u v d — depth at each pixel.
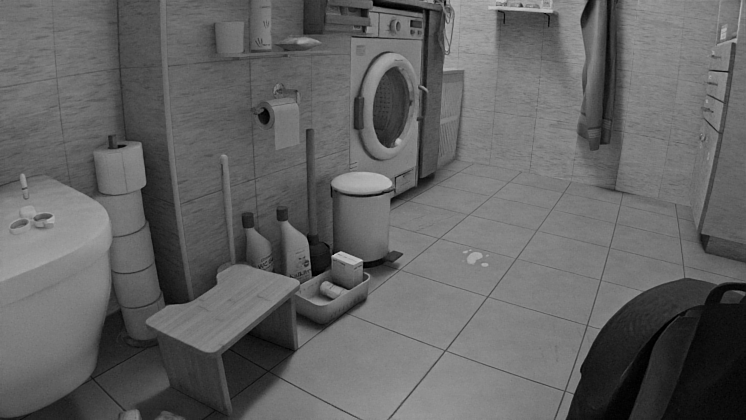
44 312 0.524
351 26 1.370
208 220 1.148
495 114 2.635
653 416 0.515
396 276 1.443
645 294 0.624
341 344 1.110
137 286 1.001
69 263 0.533
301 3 1.251
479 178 2.490
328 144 1.517
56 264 0.514
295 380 0.979
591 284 1.401
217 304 0.925
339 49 1.451
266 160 1.285
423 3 1.885
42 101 0.883
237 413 0.871
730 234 1.539
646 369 0.555
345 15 1.340
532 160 2.595
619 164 2.323
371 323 1.199
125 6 0.966
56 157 0.948
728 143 1.458
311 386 0.963
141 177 0.951
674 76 2.023
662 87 2.076
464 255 1.593
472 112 2.709
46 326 0.533
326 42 1.388
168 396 0.895
